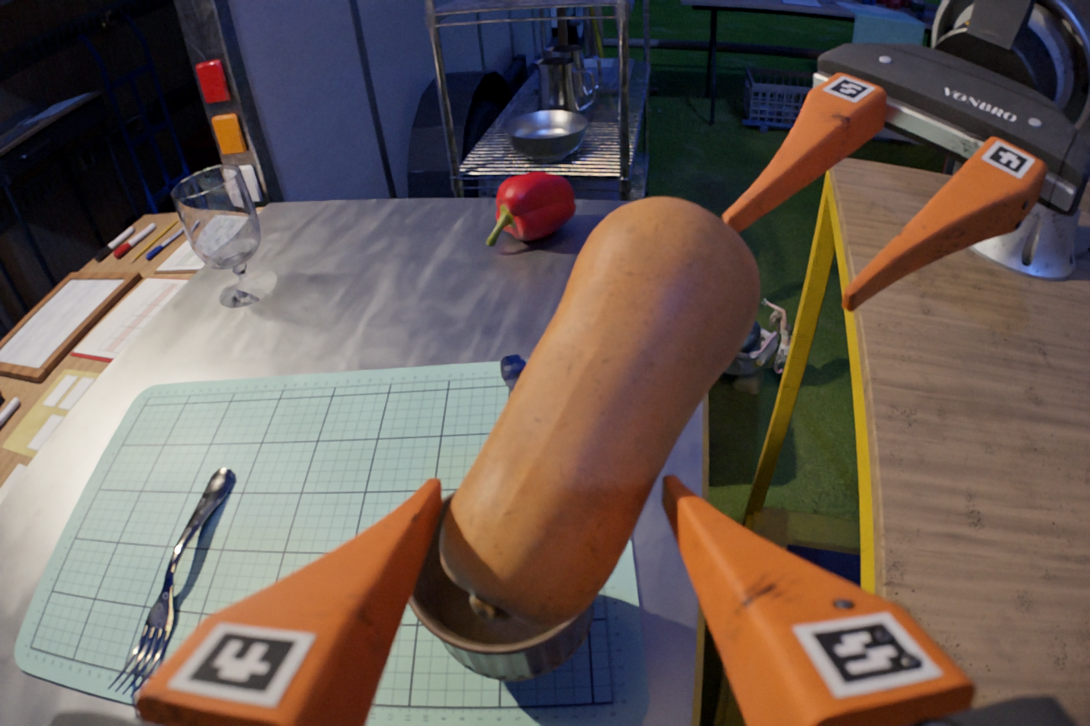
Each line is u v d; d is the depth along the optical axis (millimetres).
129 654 300
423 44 1924
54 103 2008
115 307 927
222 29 963
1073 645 237
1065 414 366
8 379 790
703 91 3937
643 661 301
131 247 1099
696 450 415
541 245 641
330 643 79
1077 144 169
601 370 152
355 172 1593
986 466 342
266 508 392
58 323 888
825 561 1001
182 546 352
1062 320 450
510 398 166
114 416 475
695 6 2945
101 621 317
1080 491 313
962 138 199
